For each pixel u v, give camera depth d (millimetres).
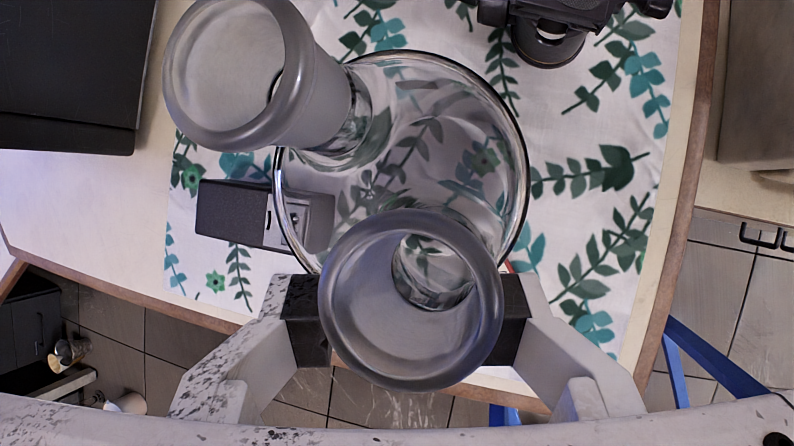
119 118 314
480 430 62
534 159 283
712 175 386
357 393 1149
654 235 270
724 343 925
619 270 277
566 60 263
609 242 277
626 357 281
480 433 61
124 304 1309
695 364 945
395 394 1124
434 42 289
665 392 969
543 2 180
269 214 284
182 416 69
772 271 883
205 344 1246
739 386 503
